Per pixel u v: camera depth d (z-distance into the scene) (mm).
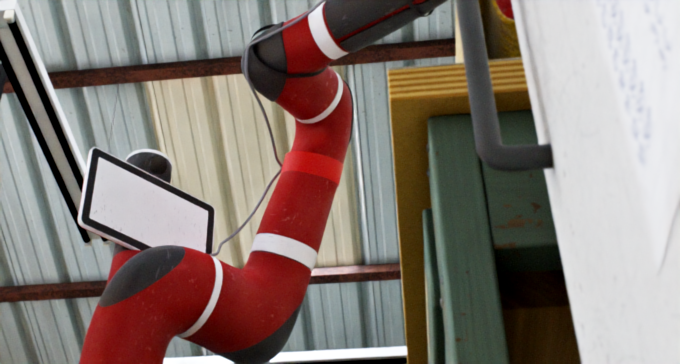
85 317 5645
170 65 4762
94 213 1667
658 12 376
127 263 1581
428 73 881
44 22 4735
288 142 5016
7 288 5541
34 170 5199
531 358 927
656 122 390
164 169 1865
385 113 4867
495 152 653
